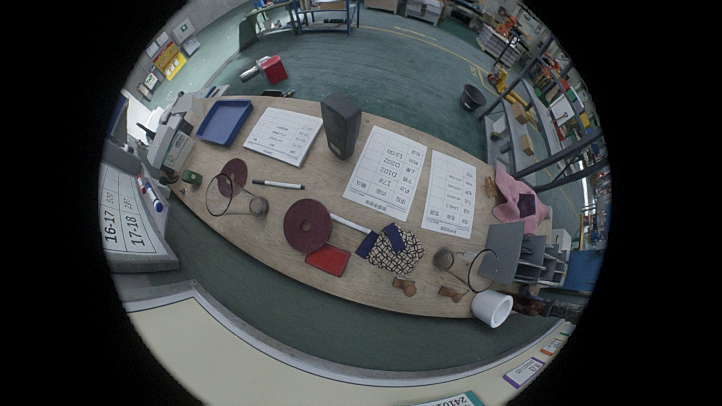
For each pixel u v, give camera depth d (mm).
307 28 1792
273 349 98
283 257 331
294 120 386
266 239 339
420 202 355
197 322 68
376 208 352
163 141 275
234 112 412
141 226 90
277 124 385
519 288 293
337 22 1776
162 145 276
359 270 327
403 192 358
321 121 384
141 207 118
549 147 446
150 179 145
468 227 341
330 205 354
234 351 68
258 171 371
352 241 340
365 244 334
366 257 331
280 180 366
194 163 382
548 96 1863
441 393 56
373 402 56
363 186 361
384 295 315
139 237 72
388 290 317
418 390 69
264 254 332
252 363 66
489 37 1537
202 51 1055
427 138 388
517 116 874
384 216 350
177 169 365
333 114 230
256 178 367
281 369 76
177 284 86
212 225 342
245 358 68
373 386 80
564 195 1297
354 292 317
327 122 268
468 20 2376
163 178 273
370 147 380
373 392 70
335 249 325
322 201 356
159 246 107
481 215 348
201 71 1349
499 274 238
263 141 375
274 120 388
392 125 395
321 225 323
